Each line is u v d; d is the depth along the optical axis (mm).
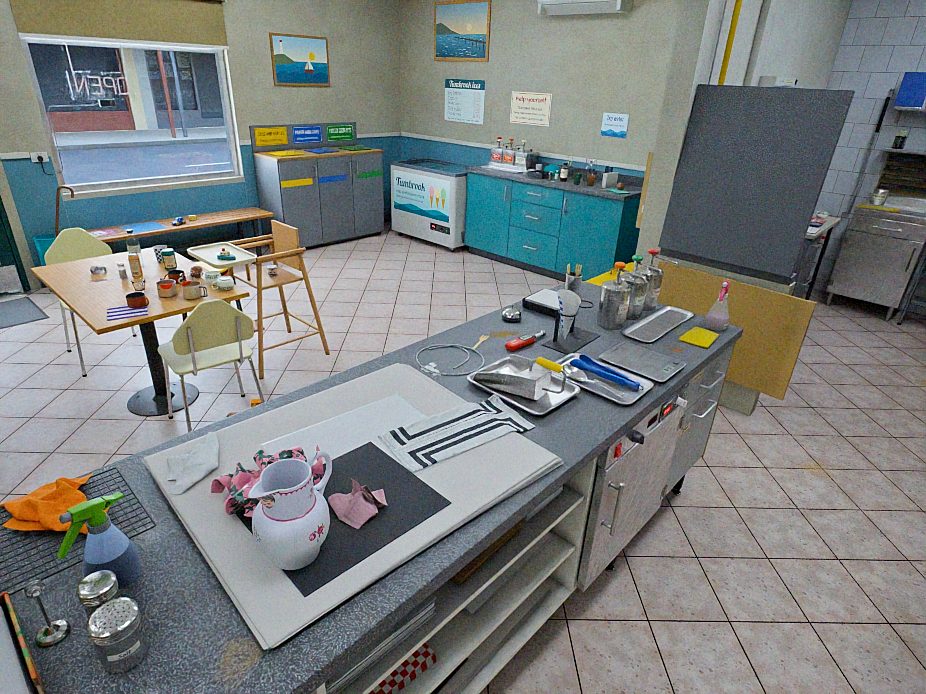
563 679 1829
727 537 2432
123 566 1040
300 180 5653
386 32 6386
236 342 2959
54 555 1121
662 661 1900
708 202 3115
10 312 4265
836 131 2665
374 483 1323
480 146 6175
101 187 4896
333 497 1244
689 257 3292
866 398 3579
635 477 1862
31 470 2654
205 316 2551
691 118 3094
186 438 1487
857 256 4777
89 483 1296
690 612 2079
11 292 4599
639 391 1801
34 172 4463
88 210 4818
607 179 4926
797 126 2767
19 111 4275
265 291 4879
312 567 1093
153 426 3011
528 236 5452
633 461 1789
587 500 1695
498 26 5585
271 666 931
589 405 1715
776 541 2421
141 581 1073
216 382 3452
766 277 3034
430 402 1664
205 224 5137
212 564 1097
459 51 5986
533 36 5355
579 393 1779
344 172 6005
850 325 4683
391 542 1163
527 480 1363
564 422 1625
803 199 2807
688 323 2333
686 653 1929
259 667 928
